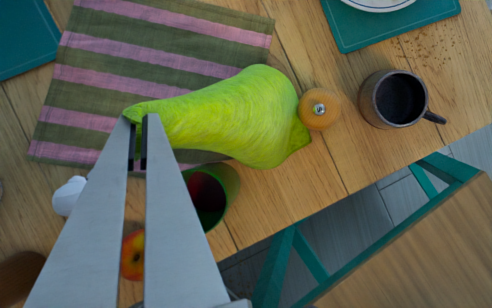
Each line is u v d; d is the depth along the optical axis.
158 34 0.523
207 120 0.225
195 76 0.530
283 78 0.460
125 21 0.515
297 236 1.124
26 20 0.486
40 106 0.489
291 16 0.566
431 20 0.608
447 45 0.618
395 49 0.598
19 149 0.481
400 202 1.336
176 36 0.528
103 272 0.102
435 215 0.576
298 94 0.561
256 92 0.313
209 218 0.481
